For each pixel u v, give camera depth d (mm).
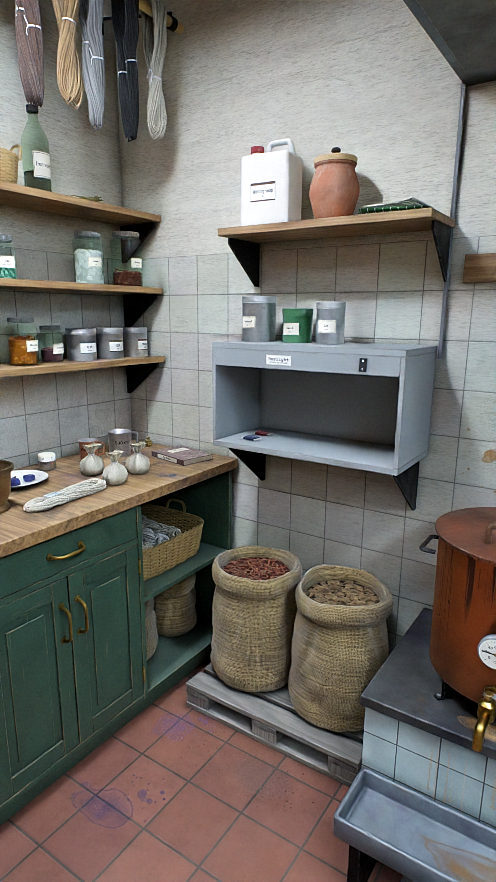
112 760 1833
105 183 2275
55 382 2207
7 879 1447
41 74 1580
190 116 2093
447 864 1307
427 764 1432
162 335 2377
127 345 2320
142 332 2325
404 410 1563
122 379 2501
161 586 2013
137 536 1858
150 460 2214
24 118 1950
